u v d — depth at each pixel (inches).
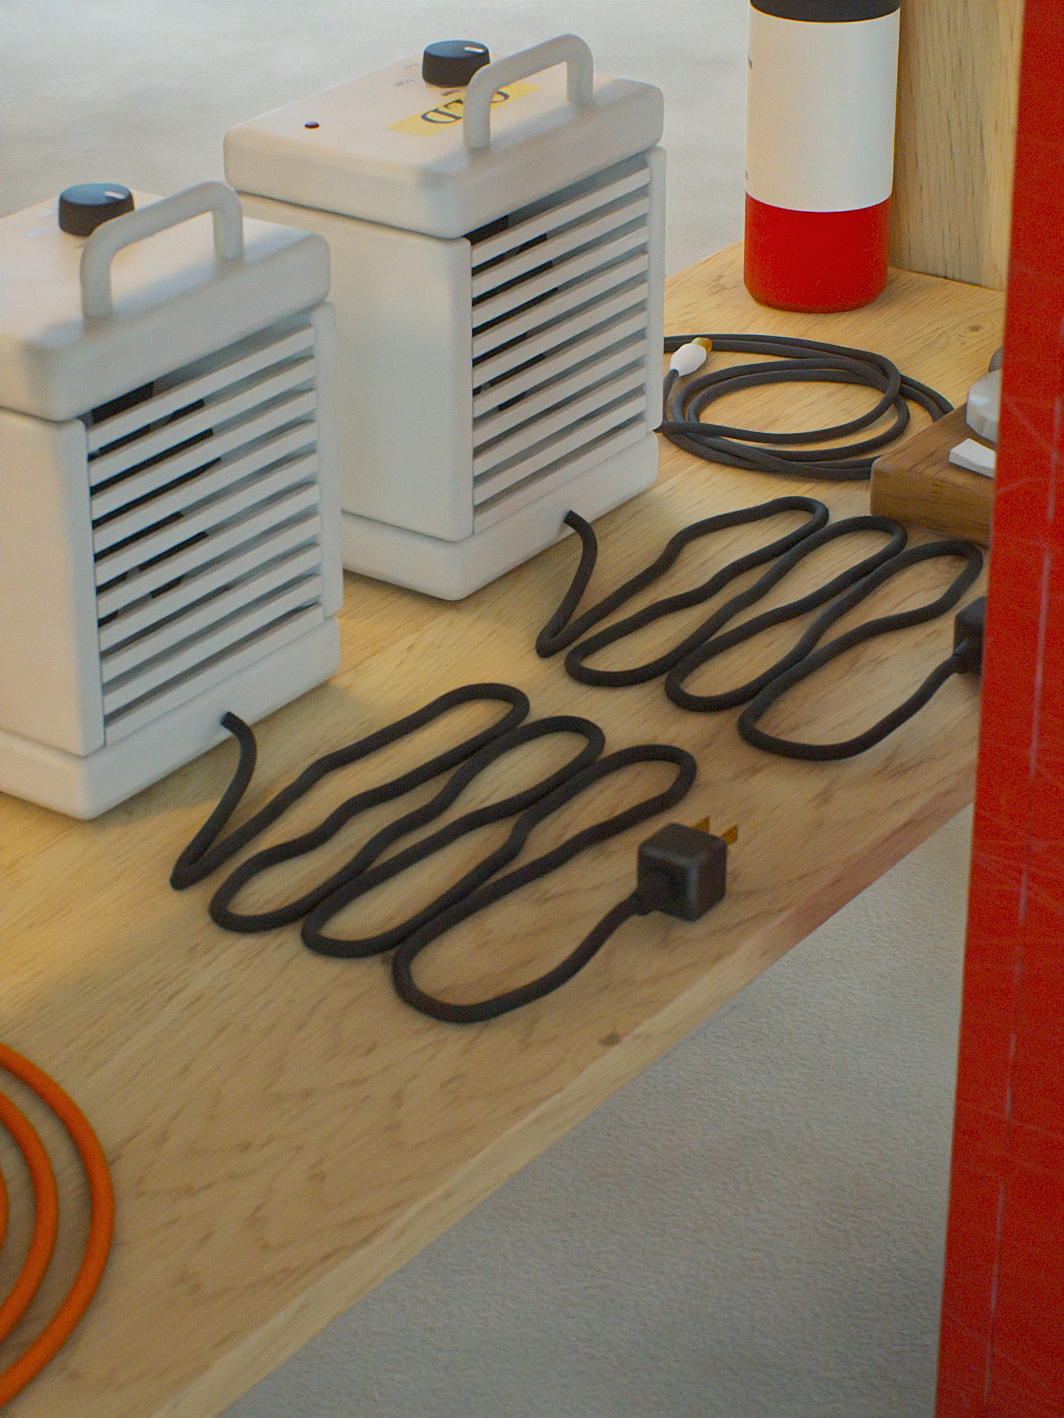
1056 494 43.23
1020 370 42.87
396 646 61.86
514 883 54.08
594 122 62.49
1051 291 42.21
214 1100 49.07
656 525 66.47
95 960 52.42
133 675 55.83
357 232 60.89
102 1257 45.37
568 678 60.74
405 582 63.33
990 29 76.37
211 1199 46.95
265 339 57.91
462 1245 66.17
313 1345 63.44
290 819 56.28
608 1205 67.32
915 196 79.04
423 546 62.76
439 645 61.90
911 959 75.38
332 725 59.18
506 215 64.00
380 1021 50.91
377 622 62.72
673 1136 69.40
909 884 78.23
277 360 56.57
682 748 58.44
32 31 137.75
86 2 141.39
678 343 74.31
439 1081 49.50
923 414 71.36
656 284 65.56
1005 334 42.80
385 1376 62.64
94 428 53.32
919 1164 68.52
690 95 130.14
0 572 54.52
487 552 63.14
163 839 55.70
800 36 73.65
